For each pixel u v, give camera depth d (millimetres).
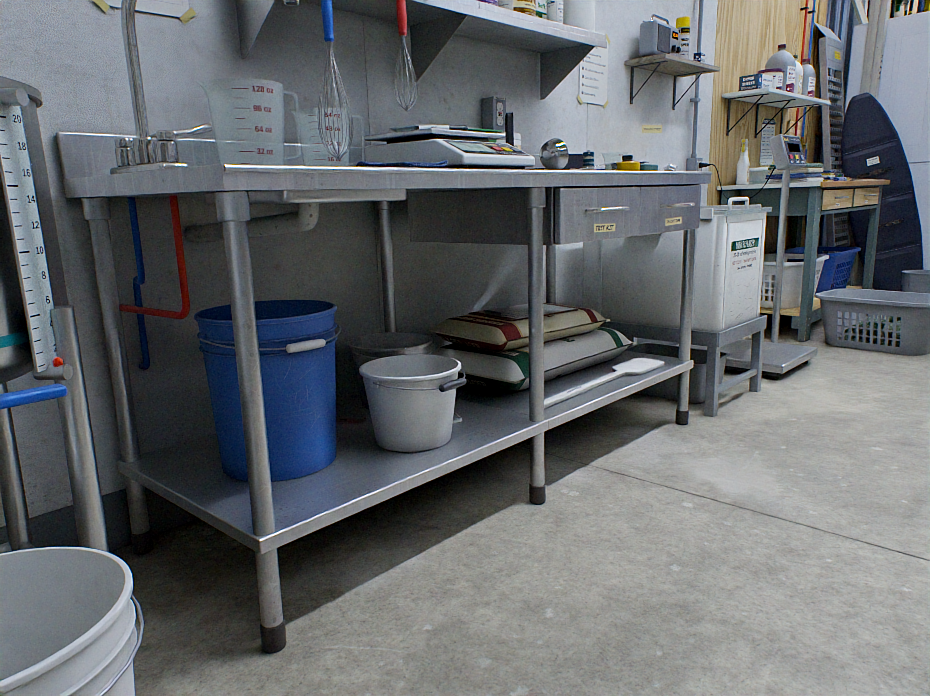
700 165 3701
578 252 3100
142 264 1577
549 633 1368
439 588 1535
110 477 1729
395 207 2290
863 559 1615
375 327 2289
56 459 1636
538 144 2798
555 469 2178
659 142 3500
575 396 2113
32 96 1003
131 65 1417
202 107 1784
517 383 2092
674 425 2559
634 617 1412
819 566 1588
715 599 1468
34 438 1597
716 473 2115
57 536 1657
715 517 1832
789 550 1659
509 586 1534
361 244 2205
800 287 3995
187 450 1750
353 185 1295
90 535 1057
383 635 1377
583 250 2923
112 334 1616
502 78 2594
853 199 4191
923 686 1211
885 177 4921
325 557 1684
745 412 2686
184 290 1448
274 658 1321
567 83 2888
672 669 1259
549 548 1693
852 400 2802
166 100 1718
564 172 1764
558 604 1463
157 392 1787
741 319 2742
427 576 1584
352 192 1332
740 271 2675
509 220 1906
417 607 1467
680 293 2654
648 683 1225
